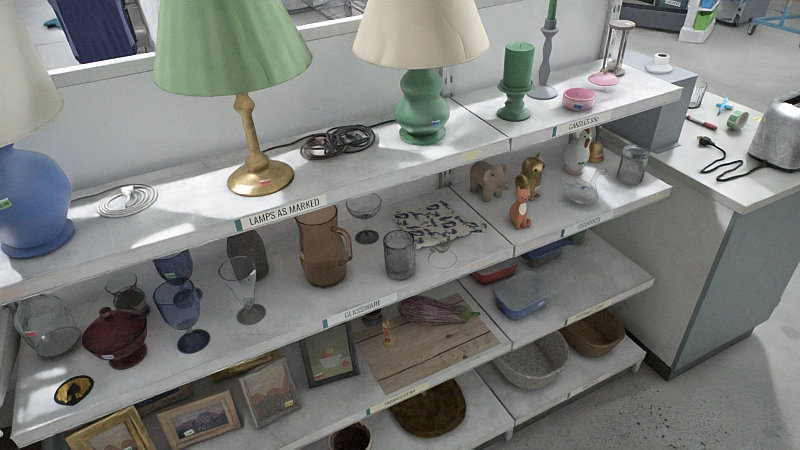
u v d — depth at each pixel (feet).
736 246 5.545
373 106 4.850
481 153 4.310
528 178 5.263
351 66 4.547
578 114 4.688
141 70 3.826
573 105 4.691
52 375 3.850
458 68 5.055
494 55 5.167
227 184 3.958
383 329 5.331
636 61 6.006
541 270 6.285
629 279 6.112
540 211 5.250
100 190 3.959
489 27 4.974
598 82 4.888
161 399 4.925
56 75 3.605
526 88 4.453
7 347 3.917
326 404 4.922
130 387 3.739
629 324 7.111
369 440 5.464
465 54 3.672
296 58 3.291
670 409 6.528
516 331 5.553
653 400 6.638
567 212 5.221
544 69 4.881
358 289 4.447
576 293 5.963
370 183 3.956
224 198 3.806
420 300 5.500
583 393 6.647
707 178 5.484
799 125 5.237
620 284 6.052
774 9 19.464
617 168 5.835
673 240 6.018
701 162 5.741
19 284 3.161
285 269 4.687
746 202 5.121
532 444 6.231
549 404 6.133
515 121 4.618
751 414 6.432
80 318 4.301
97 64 3.714
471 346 5.397
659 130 5.836
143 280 4.709
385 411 6.098
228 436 4.698
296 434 4.688
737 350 7.204
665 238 6.114
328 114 4.685
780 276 6.585
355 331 5.625
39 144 3.775
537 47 5.356
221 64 3.034
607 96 4.965
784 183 5.357
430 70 4.088
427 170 4.143
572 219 5.128
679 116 5.869
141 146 4.101
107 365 3.904
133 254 3.392
